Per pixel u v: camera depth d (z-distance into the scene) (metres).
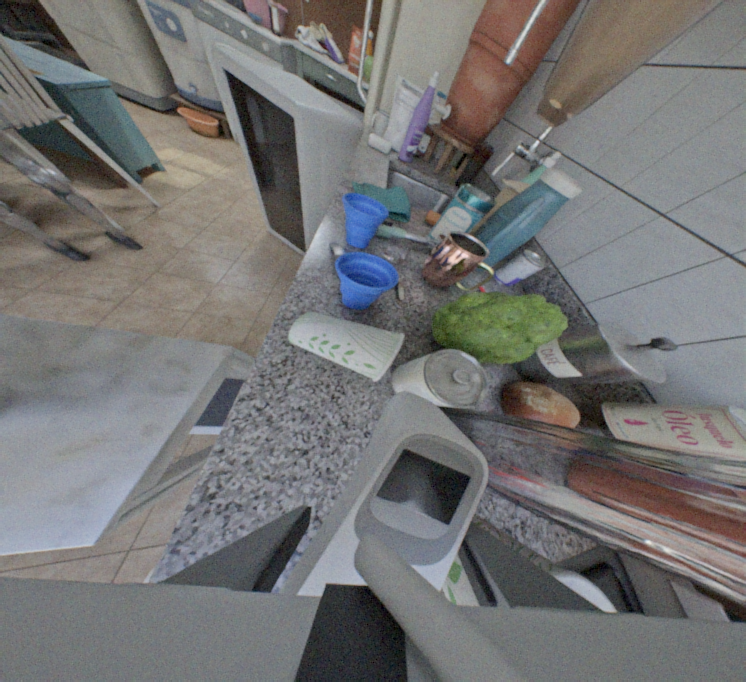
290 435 0.164
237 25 1.254
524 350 0.185
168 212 1.196
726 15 0.288
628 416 0.231
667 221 0.297
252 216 1.439
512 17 0.463
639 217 0.328
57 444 0.212
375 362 0.161
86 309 0.805
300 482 0.151
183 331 0.888
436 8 0.596
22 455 0.201
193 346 0.306
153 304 0.903
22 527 0.181
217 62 0.688
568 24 0.568
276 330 0.207
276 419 0.166
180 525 0.120
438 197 0.808
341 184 0.441
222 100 1.588
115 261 0.941
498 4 0.461
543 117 0.130
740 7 0.278
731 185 0.251
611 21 0.093
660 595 0.204
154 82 1.569
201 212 1.288
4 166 0.989
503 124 0.762
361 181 0.489
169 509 0.616
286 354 0.198
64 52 1.591
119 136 1.078
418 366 0.169
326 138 0.775
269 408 0.169
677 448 0.196
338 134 0.792
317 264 0.281
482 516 0.184
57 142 1.034
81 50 1.385
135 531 0.573
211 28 1.272
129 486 0.215
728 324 0.232
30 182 0.993
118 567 0.534
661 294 0.286
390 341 0.167
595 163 0.412
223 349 0.319
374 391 0.211
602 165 0.399
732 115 0.263
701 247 0.262
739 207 0.243
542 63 0.633
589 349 0.226
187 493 0.645
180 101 1.644
